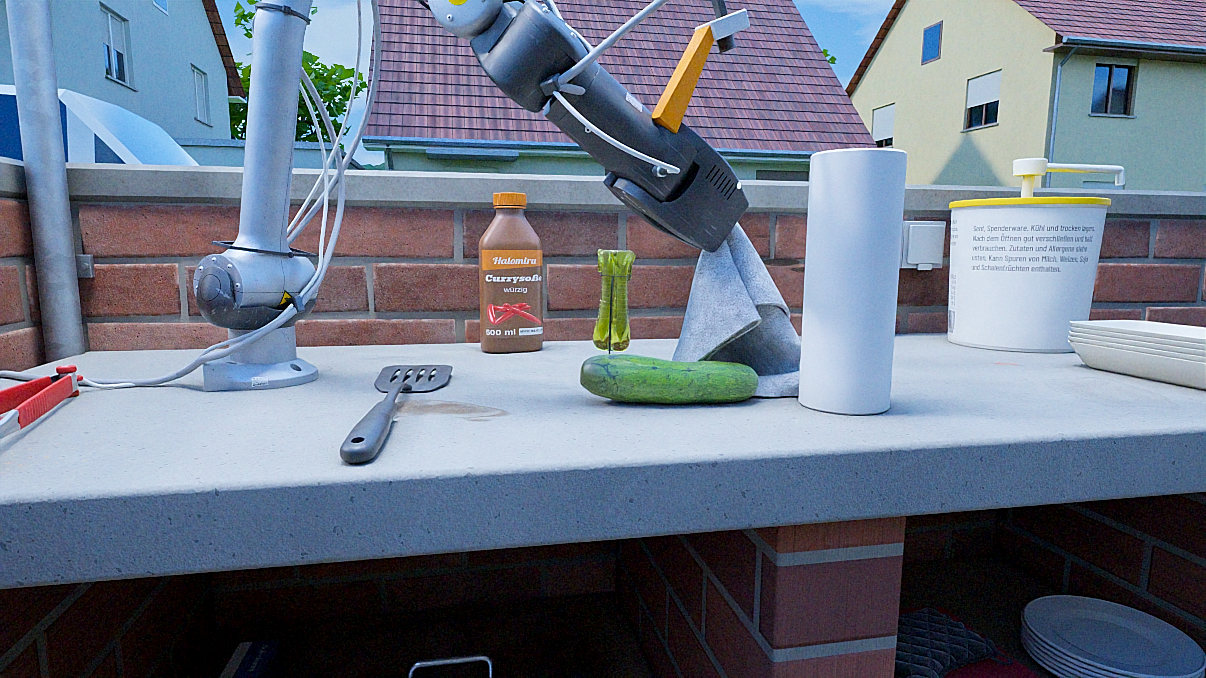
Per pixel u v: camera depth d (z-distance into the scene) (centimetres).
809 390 63.5
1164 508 97.6
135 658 77.5
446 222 101.7
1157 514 98.6
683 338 70.6
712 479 50.0
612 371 63.4
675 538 81.9
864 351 60.5
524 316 94.4
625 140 61.4
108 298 94.2
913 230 110.4
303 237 97.9
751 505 50.9
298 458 48.4
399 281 101.4
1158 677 84.1
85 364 84.2
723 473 50.1
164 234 94.4
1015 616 107.8
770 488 51.1
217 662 94.7
